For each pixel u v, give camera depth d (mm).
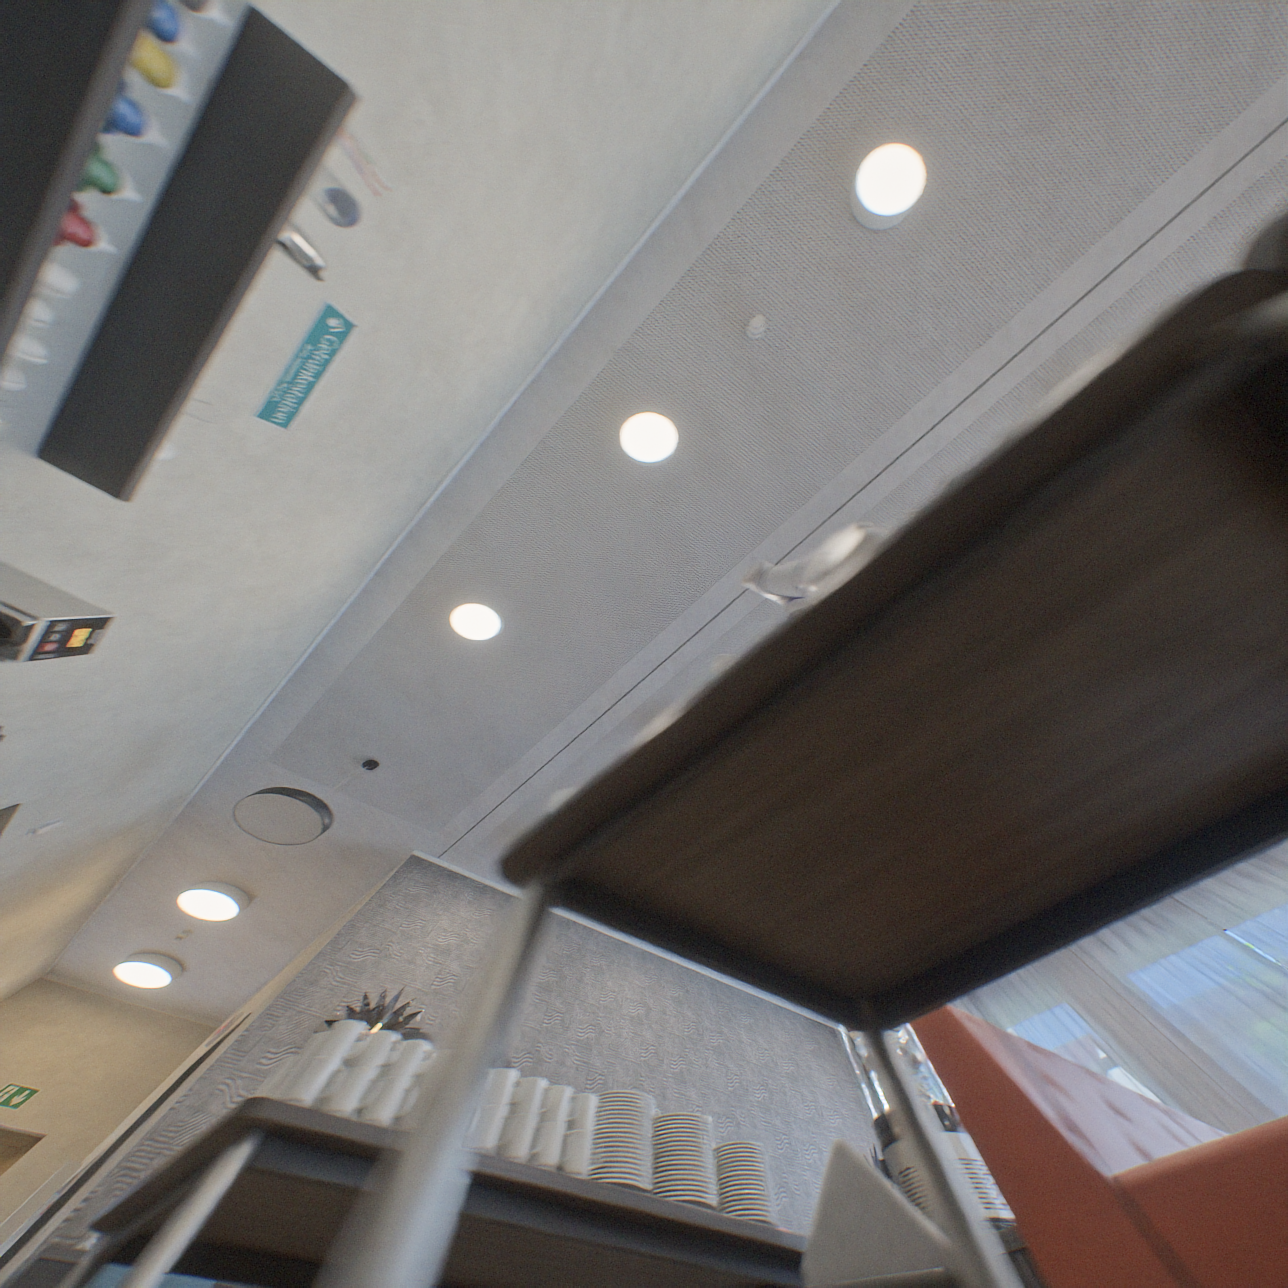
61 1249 1331
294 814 2561
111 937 4100
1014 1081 841
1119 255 2244
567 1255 996
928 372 2431
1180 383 317
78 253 918
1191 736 464
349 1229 918
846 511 2715
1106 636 417
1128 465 357
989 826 509
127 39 664
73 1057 3944
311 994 2507
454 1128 264
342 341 1472
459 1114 270
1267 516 376
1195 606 407
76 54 661
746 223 2167
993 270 2258
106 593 1572
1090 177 2124
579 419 2491
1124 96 2015
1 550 1234
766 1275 972
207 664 2314
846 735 456
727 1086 3478
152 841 3592
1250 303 316
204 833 3629
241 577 1996
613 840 450
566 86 1359
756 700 437
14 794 2028
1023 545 381
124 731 2249
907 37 1930
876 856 524
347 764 3386
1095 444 339
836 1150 1023
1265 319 286
